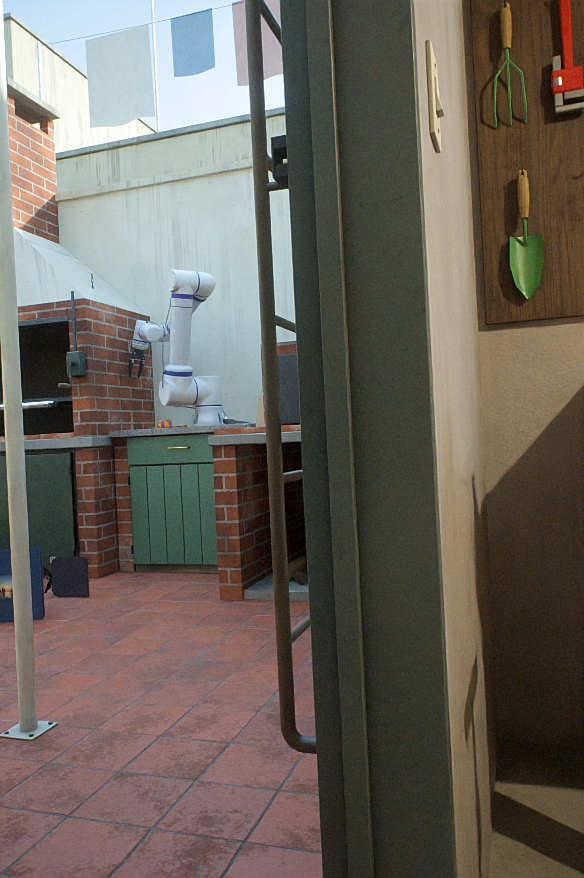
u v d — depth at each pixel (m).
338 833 0.801
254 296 4.532
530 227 1.673
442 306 0.925
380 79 0.773
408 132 0.764
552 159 1.656
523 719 1.714
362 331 0.783
